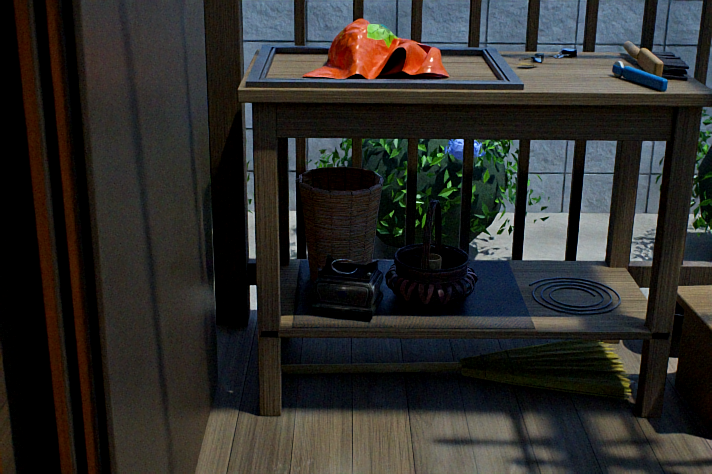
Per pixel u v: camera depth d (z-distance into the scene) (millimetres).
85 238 1209
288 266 2424
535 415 2180
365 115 1954
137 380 1405
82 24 1100
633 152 2346
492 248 4403
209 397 2159
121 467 1307
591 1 2347
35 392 1427
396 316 2160
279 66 2121
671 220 2024
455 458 2018
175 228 1711
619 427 2137
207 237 2110
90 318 1235
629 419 2169
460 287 2158
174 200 1699
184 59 1794
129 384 1352
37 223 1187
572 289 2314
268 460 2004
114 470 1287
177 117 1723
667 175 2005
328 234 2238
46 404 1480
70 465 1298
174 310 1707
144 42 1437
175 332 1718
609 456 2032
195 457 1961
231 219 2486
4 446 1298
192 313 1909
